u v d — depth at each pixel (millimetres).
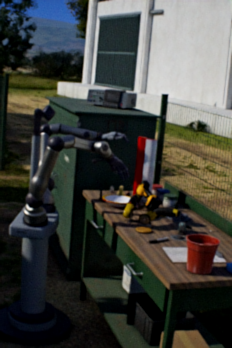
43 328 3426
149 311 3480
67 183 4464
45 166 3050
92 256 4426
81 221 4328
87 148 3166
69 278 4413
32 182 3088
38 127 3274
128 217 3226
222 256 2715
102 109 4430
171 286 2353
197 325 3376
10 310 3479
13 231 3178
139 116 4237
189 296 2460
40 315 3454
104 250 4446
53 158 3038
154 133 4339
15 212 6228
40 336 3355
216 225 3278
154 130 4333
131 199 3292
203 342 2842
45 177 3072
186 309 2473
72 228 4322
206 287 2410
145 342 3108
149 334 3069
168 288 2359
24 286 3437
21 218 3318
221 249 2860
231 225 3098
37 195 3099
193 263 2470
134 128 4279
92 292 3762
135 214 3410
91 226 4363
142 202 3584
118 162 3265
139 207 3566
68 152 4455
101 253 4444
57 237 4836
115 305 3584
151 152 3655
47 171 3061
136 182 3770
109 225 3310
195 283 2386
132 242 2859
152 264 2560
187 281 2380
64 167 4578
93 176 4271
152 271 2553
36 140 3280
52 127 3596
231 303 2543
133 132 4285
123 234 2996
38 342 3316
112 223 3203
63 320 3609
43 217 3185
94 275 4472
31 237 3183
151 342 3066
